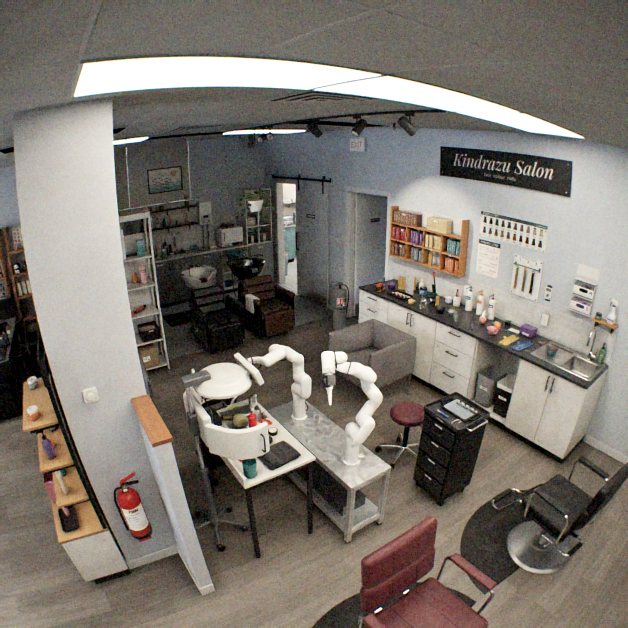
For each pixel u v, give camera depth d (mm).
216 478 3598
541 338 3940
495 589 2380
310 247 7311
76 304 1903
